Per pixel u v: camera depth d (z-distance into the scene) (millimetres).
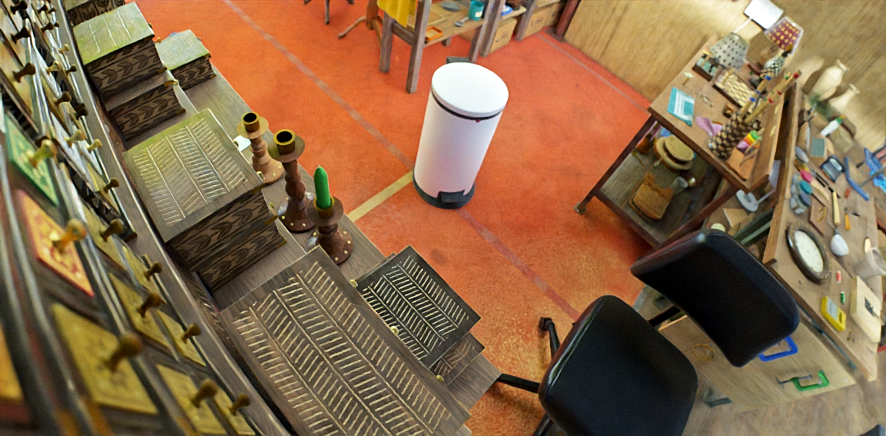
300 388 273
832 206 1245
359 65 2308
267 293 309
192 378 191
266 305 303
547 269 1752
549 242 1838
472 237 1772
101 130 341
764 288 717
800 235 1069
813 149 1421
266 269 451
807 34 1701
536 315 1615
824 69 1722
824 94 1791
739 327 796
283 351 286
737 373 1234
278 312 302
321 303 314
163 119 537
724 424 1452
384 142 1989
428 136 1577
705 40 2203
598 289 1742
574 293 1708
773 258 951
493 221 1844
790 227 1055
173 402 130
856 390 1655
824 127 1608
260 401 249
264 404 255
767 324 730
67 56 392
